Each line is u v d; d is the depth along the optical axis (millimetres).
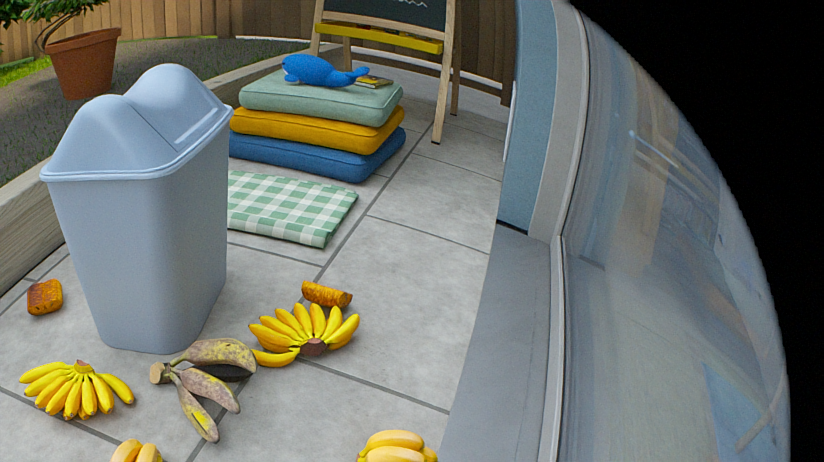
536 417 889
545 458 769
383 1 1409
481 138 1868
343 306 1042
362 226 1284
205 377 873
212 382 856
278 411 907
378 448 780
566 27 665
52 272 1187
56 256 1231
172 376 922
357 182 1432
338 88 1366
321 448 859
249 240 1236
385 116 1295
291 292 1105
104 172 673
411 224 1302
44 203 1168
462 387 933
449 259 1201
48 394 881
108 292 885
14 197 1065
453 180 1516
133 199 712
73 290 1134
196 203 811
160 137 670
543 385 939
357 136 1334
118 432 884
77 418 904
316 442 866
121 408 916
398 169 1540
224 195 958
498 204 1428
